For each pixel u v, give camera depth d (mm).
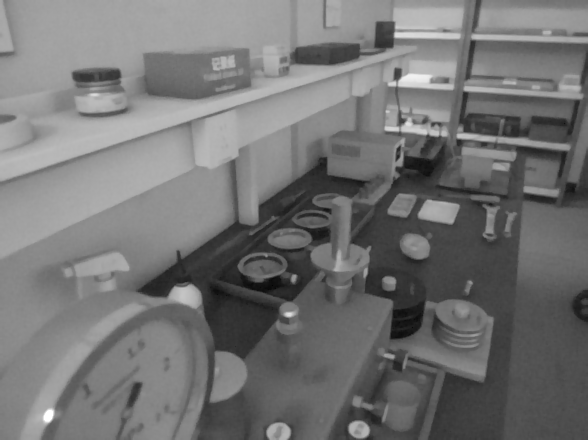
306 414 481
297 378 530
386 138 1540
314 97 1143
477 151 1822
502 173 1617
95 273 683
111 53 798
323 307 658
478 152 1822
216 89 761
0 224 473
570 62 3430
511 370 1893
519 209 1349
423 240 1057
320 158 1670
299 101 1069
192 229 1114
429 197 1419
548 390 1787
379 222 1273
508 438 1586
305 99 1097
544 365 1916
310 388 515
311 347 579
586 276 2563
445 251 1115
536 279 2541
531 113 3693
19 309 727
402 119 3958
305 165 1666
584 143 3601
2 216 473
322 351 572
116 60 811
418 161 1599
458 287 968
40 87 690
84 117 608
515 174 1643
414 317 782
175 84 732
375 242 1162
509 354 775
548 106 3616
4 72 635
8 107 584
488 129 3537
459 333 745
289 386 518
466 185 1489
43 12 670
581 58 3387
